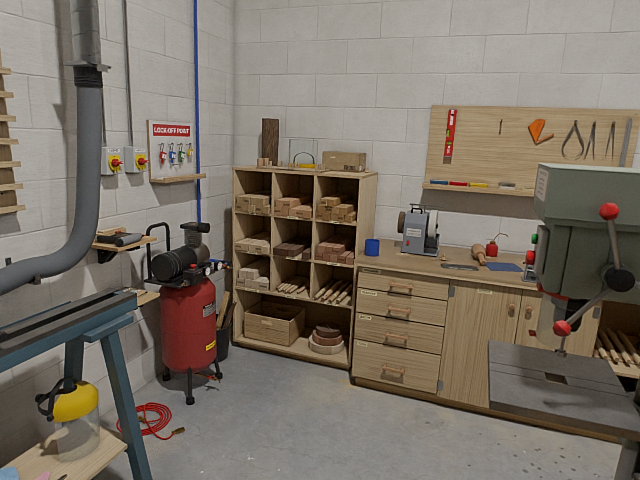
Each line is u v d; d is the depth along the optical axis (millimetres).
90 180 1909
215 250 3383
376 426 2473
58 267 1879
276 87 3238
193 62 2863
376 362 2729
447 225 3018
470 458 2245
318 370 3047
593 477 2137
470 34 2730
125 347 2579
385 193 3121
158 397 2654
